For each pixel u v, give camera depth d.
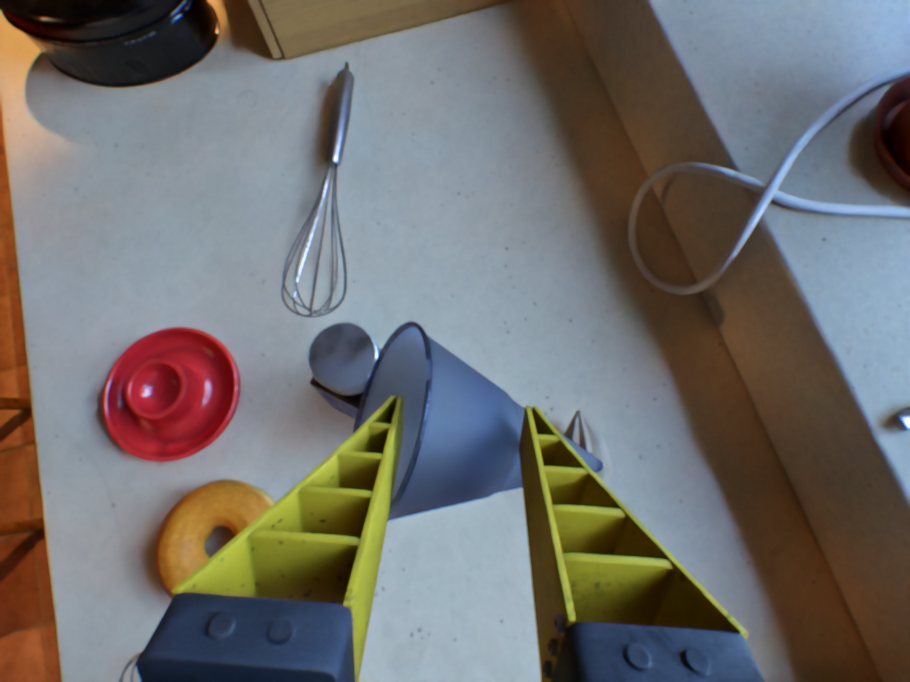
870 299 0.360
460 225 0.507
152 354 0.469
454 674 0.407
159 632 0.088
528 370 0.470
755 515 0.437
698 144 0.422
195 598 0.093
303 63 0.558
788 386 0.405
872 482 0.350
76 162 0.527
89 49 0.501
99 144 0.532
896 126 0.380
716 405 0.461
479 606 0.419
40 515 1.291
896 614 0.365
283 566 0.113
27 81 0.553
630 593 0.113
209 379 0.461
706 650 0.091
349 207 0.513
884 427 0.338
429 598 0.421
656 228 0.506
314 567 0.112
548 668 0.104
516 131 0.535
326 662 0.085
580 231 0.505
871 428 0.339
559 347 0.475
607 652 0.090
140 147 0.531
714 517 0.437
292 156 0.528
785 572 0.425
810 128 0.385
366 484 0.141
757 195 0.382
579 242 0.502
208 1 0.580
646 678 0.086
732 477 0.445
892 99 0.390
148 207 0.513
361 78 0.552
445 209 0.512
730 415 0.459
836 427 0.367
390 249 0.501
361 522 0.127
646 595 0.113
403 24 0.560
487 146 0.530
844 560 0.403
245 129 0.536
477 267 0.496
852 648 0.411
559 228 0.506
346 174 0.522
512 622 0.416
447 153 0.528
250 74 0.554
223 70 0.556
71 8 0.472
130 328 0.481
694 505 0.439
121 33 0.491
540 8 0.576
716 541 0.432
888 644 0.383
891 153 0.386
